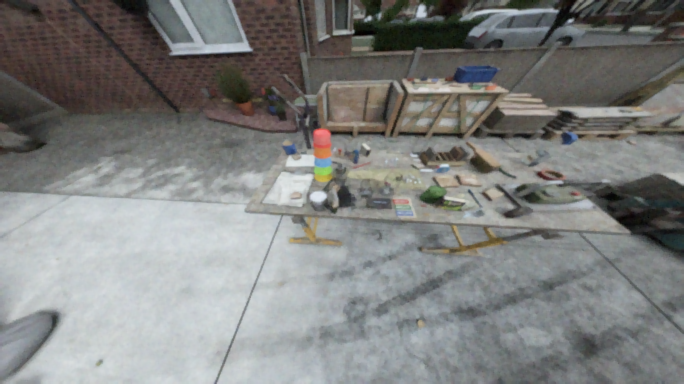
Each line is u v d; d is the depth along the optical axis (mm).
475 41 6699
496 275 1161
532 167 902
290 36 2450
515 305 1038
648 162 1923
